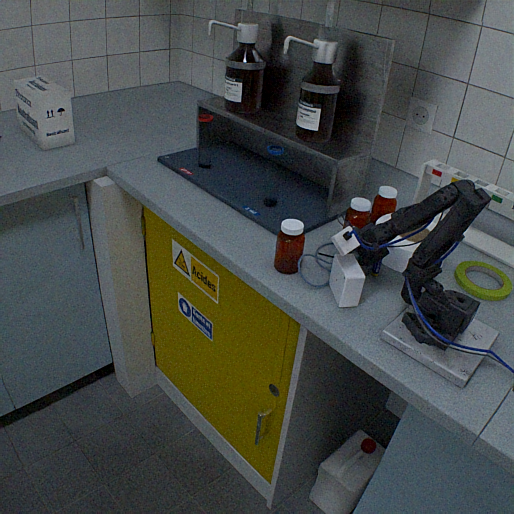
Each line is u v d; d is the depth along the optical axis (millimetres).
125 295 1354
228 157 1246
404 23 1155
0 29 1363
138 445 1427
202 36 1781
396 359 676
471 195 591
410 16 1135
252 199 1047
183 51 1905
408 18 1141
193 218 978
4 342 1229
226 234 936
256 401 1138
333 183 958
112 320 1427
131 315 1409
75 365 1473
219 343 1178
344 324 735
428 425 703
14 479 1234
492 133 1084
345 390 1205
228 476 1368
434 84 1155
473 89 1082
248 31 1052
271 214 995
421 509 779
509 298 829
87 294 1384
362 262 820
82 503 1216
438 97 1160
